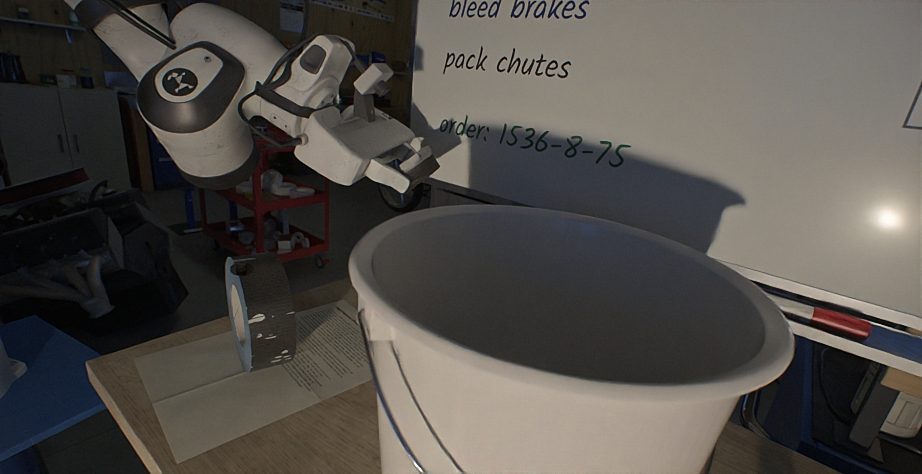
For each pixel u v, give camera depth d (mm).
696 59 459
